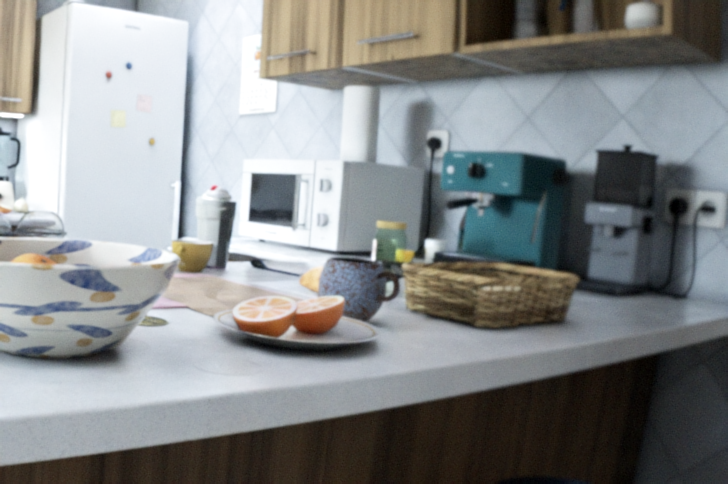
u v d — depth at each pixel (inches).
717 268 53.29
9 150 143.78
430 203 82.59
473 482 46.57
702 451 53.99
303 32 85.08
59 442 21.37
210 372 26.51
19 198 141.80
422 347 32.19
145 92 125.36
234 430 24.28
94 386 24.05
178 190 128.39
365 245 78.61
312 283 46.89
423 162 84.77
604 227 55.84
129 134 125.18
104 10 119.72
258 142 114.60
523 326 38.58
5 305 25.16
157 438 22.91
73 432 21.53
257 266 60.96
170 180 130.12
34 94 133.59
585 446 53.78
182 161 135.62
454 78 79.59
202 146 129.36
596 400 53.42
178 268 56.72
